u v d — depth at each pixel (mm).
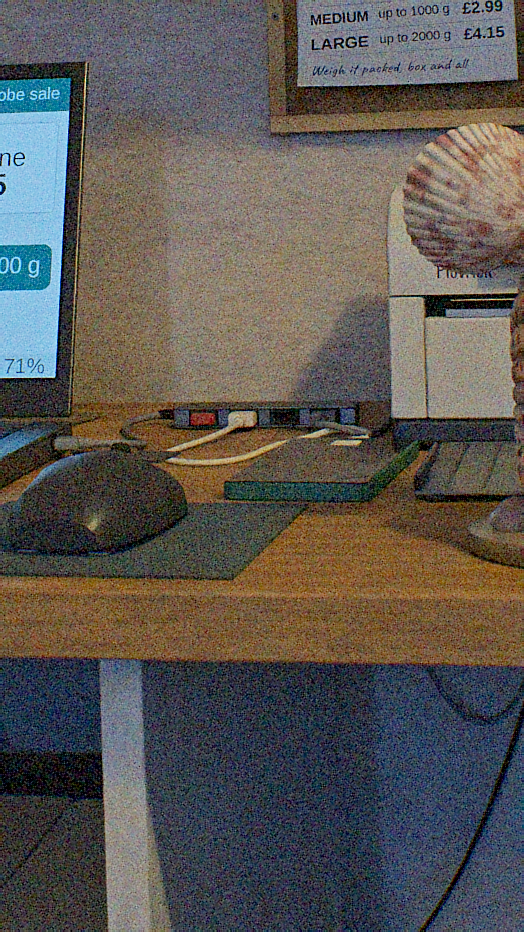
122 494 880
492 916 1412
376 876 1428
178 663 907
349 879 1432
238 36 1433
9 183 1239
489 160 852
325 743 1330
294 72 1418
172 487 926
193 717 935
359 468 1032
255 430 1249
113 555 867
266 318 1434
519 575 811
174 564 844
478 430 1134
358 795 1429
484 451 1096
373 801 1427
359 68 1395
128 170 1451
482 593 782
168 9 1443
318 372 1427
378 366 1419
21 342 1208
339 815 1432
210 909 960
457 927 1417
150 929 842
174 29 1442
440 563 839
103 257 1456
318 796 1295
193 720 935
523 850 1407
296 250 1428
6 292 1219
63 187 1231
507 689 1406
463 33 1390
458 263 871
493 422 1133
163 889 867
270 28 1416
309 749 1264
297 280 1429
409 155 1411
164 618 805
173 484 929
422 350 1140
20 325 1211
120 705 841
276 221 1431
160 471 925
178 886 895
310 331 1428
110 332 1457
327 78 1393
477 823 1413
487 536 849
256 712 1091
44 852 1099
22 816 1160
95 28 1454
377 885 1428
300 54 1407
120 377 1456
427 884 1421
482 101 1392
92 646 811
